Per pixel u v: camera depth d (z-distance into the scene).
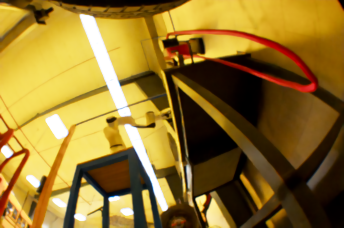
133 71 6.372
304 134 0.366
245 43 0.632
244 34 0.195
